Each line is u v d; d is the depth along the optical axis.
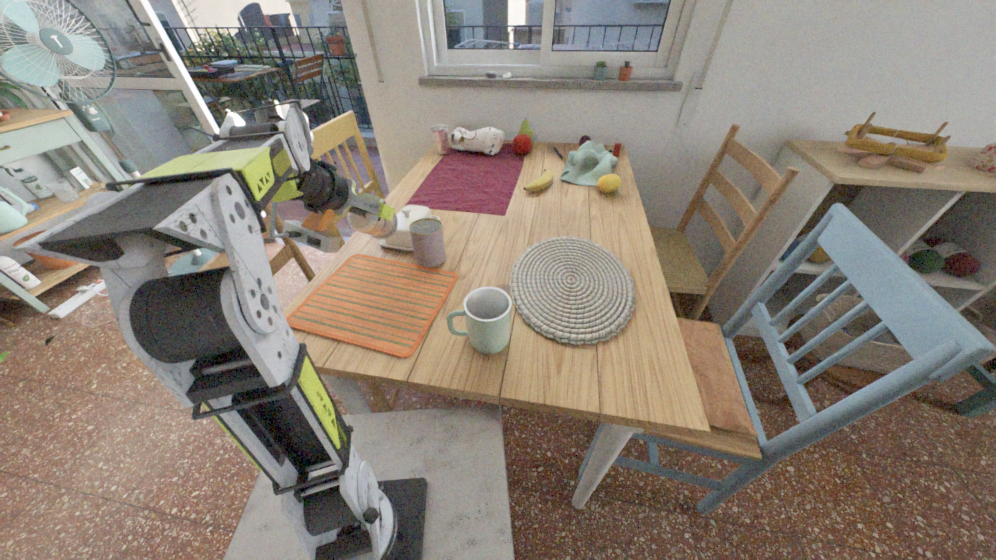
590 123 1.336
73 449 1.207
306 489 0.328
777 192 0.882
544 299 0.679
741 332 1.534
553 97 1.298
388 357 0.588
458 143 1.298
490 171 1.171
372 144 3.485
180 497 1.086
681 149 1.337
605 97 1.265
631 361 0.573
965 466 1.114
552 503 1.055
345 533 0.373
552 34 1.196
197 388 0.219
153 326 0.189
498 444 0.530
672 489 1.078
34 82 1.241
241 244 0.212
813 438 0.643
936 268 1.182
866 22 1.005
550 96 1.298
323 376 0.714
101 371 1.457
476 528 0.448
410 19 1.215
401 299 0.693
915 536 0.977
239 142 0.330
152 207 0.182
